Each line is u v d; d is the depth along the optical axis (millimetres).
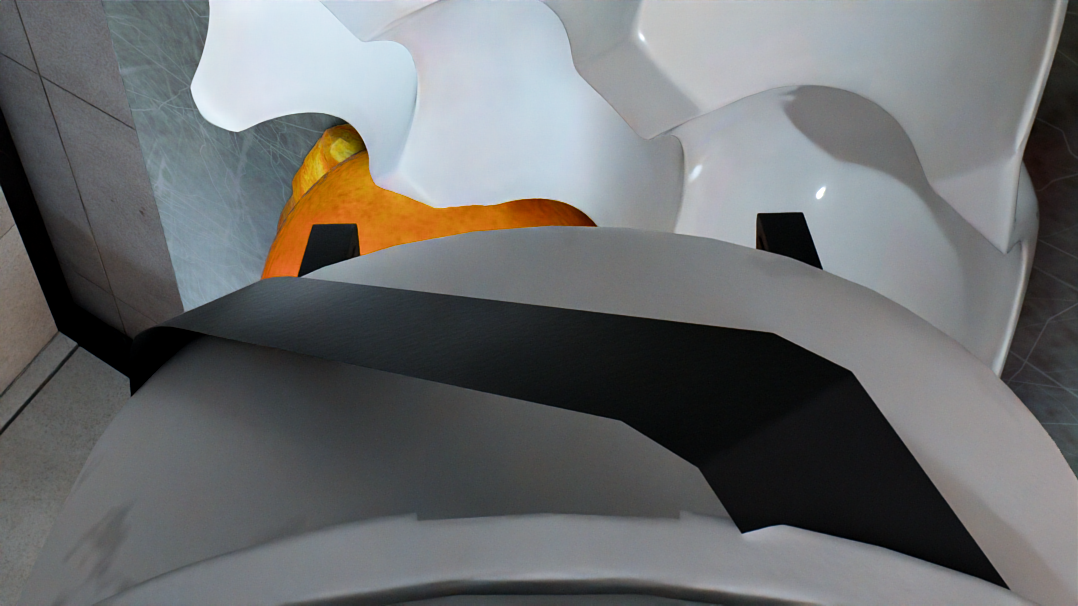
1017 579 76
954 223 232
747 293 96
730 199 242
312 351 81
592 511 74
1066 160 226
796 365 61
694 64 207
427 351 75
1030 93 180
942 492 81
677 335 67
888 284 237
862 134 241
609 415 60
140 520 85
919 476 59
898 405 88
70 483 3267
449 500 76
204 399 95
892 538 57
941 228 234
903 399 89
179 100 390
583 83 270
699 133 232
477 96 270
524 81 271
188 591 56
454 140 269
